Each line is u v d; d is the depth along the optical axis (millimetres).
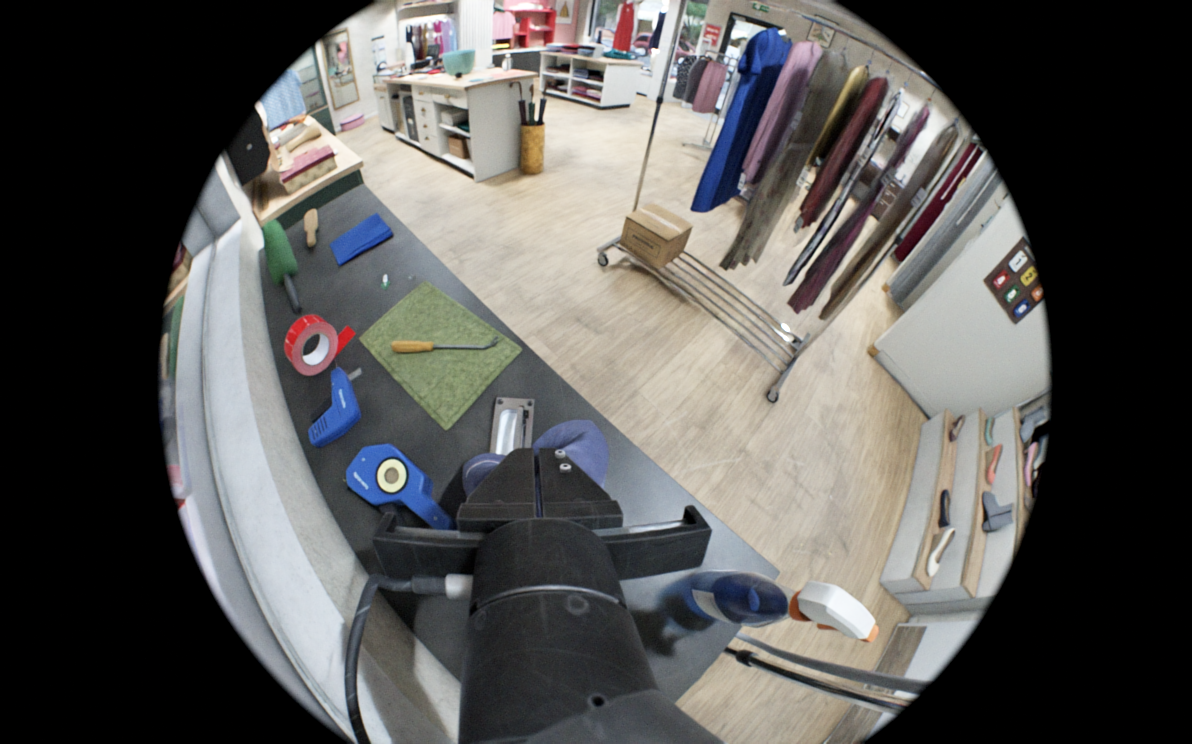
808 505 1411
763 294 2112
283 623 197
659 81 4333
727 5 2892
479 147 2153
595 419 537
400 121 2696
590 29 4752
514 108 2062
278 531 253
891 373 1949
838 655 1000
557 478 178
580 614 77
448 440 486
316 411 445
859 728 648
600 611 81
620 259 2065
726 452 1509
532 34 4377
